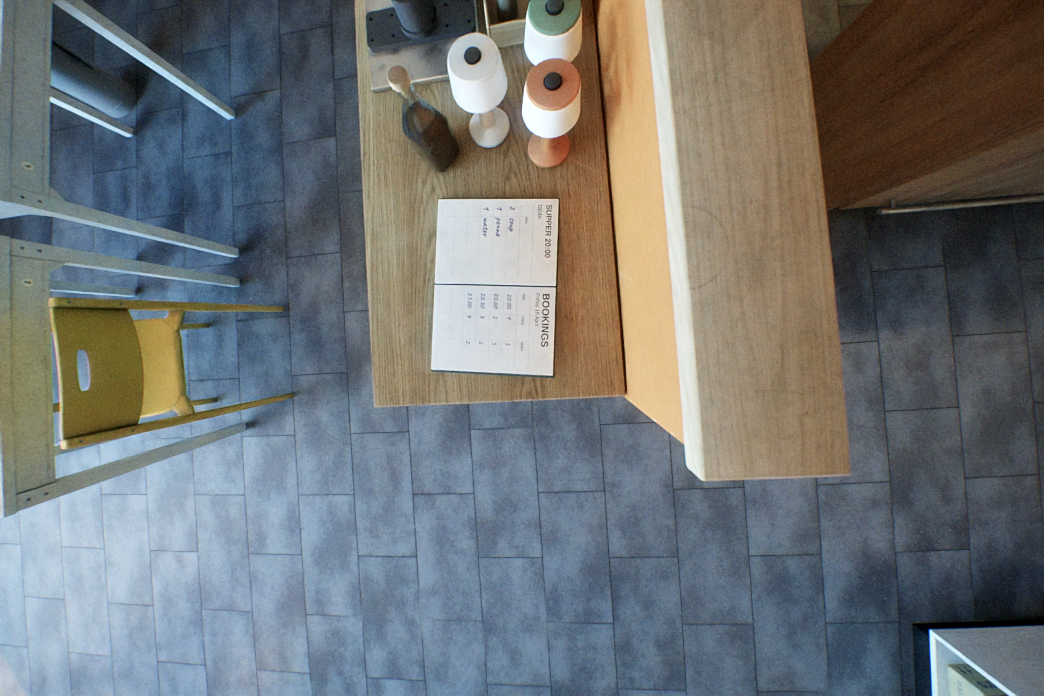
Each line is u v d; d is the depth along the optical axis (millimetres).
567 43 402
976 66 800
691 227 267
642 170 377
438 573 1440
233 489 1555
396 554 1462
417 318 548
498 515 1419
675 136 271
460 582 1428
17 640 1672
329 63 1560
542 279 517
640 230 400
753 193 263
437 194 550
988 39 772
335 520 1496
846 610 1263
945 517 1234
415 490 1460
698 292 265
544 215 520
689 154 269
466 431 1443
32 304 893
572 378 519
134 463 1102
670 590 1336
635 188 407
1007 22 736
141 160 1659
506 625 1403
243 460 1553
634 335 456
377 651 1460
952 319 1251
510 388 529
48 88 947
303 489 1517
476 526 1428
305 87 1570
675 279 285
